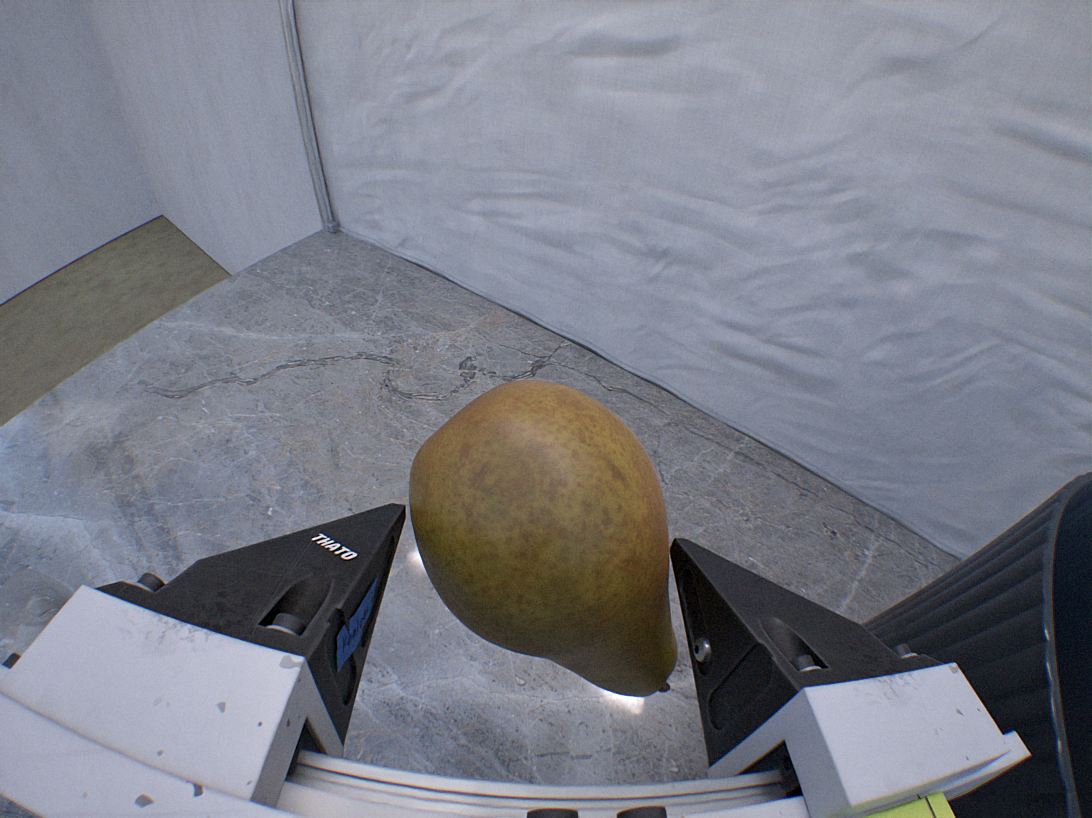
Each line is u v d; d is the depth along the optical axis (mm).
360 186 711
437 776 53
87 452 433
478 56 426
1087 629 153
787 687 62
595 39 348
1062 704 161
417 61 478
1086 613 153
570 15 344
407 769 276
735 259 408
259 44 760
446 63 456
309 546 84
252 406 509
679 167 384
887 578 396
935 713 52
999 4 157
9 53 1271
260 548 78
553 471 91
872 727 51
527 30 378
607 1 318
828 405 433
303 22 535
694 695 326
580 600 91
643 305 512
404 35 461
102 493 399
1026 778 62
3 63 1272
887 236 303
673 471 485
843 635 75
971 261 266
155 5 949
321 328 617
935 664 63
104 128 1959
